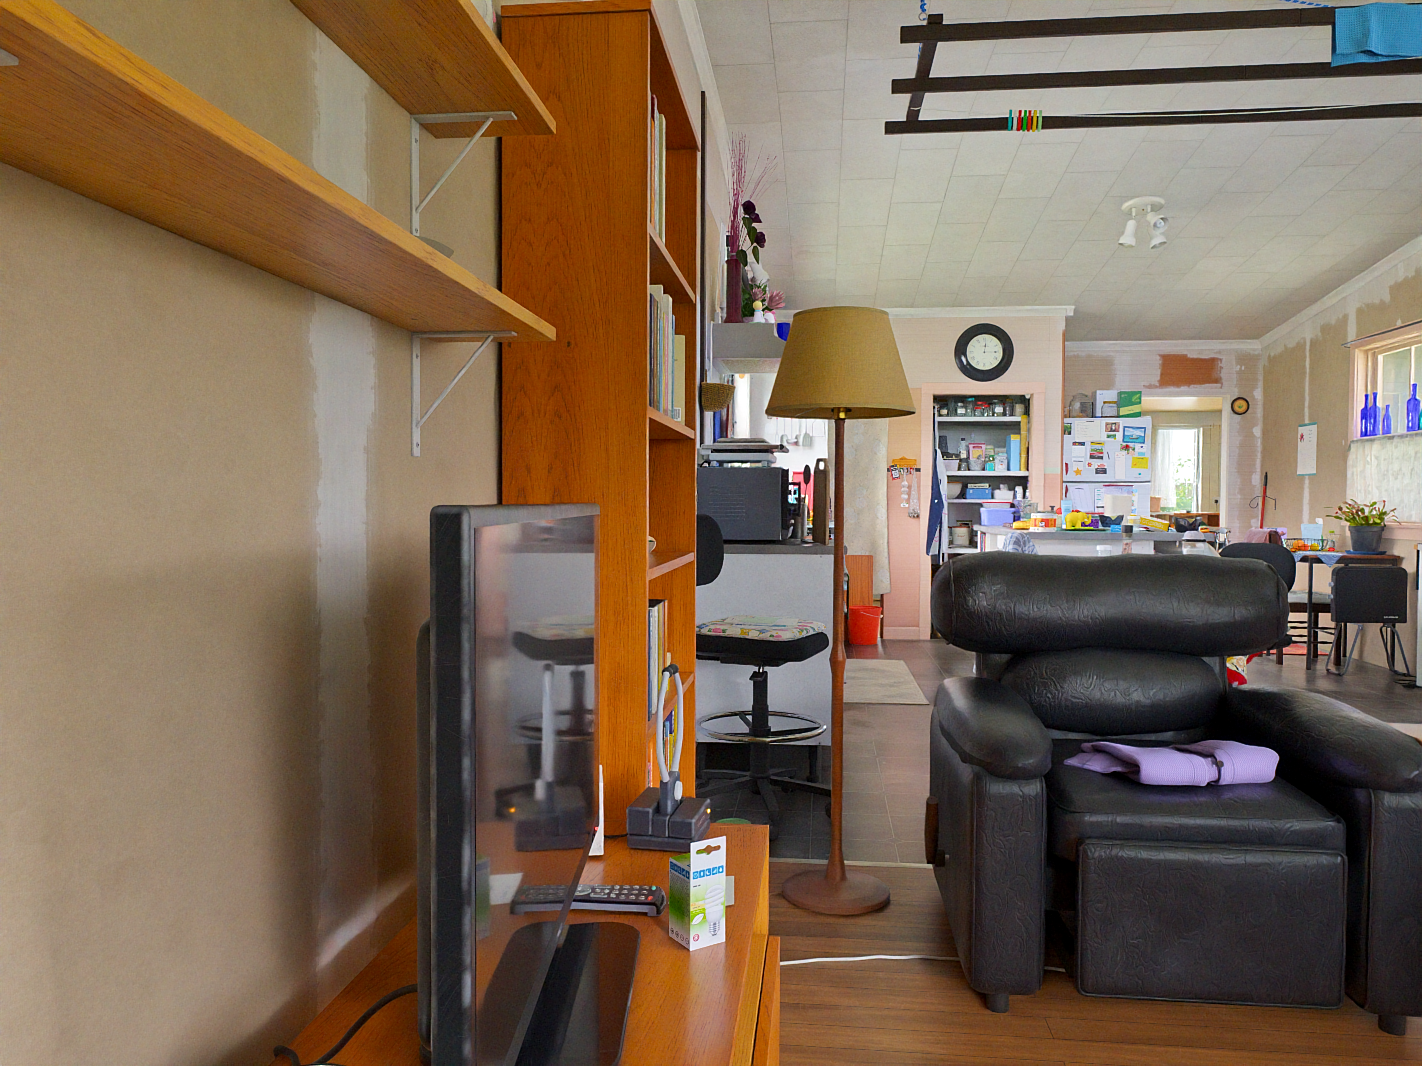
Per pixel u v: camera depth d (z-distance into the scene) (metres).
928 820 2.306
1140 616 2.677
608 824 1.568
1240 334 8.446
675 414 2.164
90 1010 0.760
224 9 0.919
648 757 1.824
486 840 0.684
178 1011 0.864
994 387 7.870
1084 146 5.175
